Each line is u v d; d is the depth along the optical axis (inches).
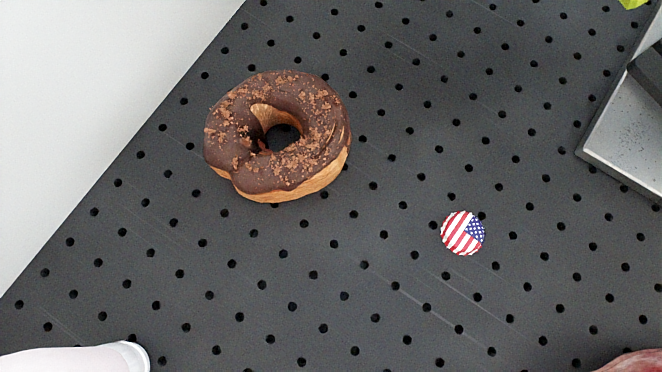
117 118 10.74
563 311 11.04
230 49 12.47
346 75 12.36
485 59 12.54
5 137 8.13
